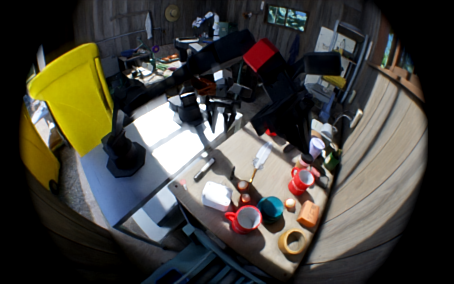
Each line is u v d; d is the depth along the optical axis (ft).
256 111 8.067
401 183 0.490
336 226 1.146
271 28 10.183
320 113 3.245
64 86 2.075
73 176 3.913
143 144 2.248
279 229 1.525
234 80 10.956
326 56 0.401
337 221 1.198
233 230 1.507
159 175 1.892
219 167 2.130
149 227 2.891
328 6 5.999
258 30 11.031
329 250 0.941
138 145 2.183
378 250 0.365
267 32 10.631
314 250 1.197
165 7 7.518
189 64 0.756
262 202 1.610
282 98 0.663
